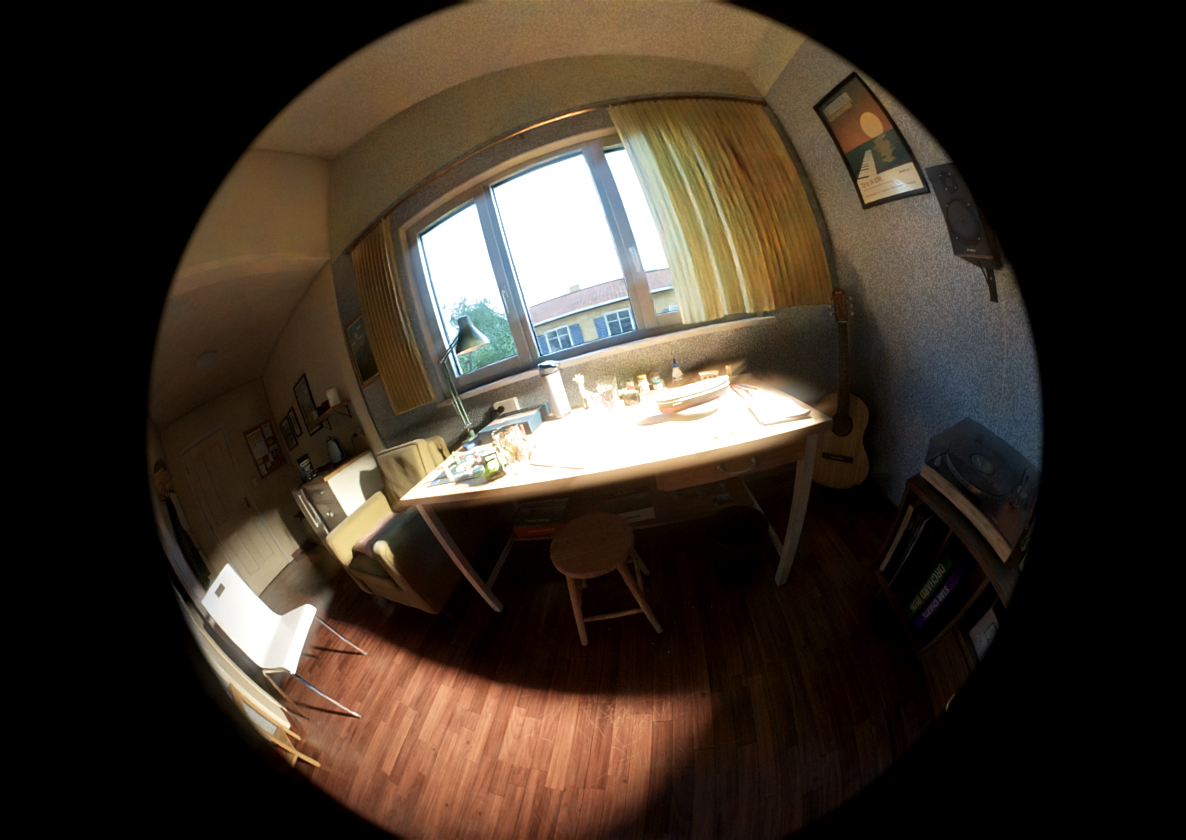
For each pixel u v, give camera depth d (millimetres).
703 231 870
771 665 534
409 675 706
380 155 736
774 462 592
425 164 823
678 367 1193
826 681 370
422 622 1030
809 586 731
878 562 506
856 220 537
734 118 560
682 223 875
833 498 1058
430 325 1313
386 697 556
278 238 539
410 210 956
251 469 1409
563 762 393
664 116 636
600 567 708
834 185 526
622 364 1222
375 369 1378
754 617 734
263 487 1562
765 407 660
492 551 1537
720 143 651
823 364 1062
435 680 703
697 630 780
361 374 1407
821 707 298
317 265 1006
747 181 734
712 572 1005
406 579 840
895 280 490
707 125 618
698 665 648
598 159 859
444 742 419
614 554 743
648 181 817
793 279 886
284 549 1650
